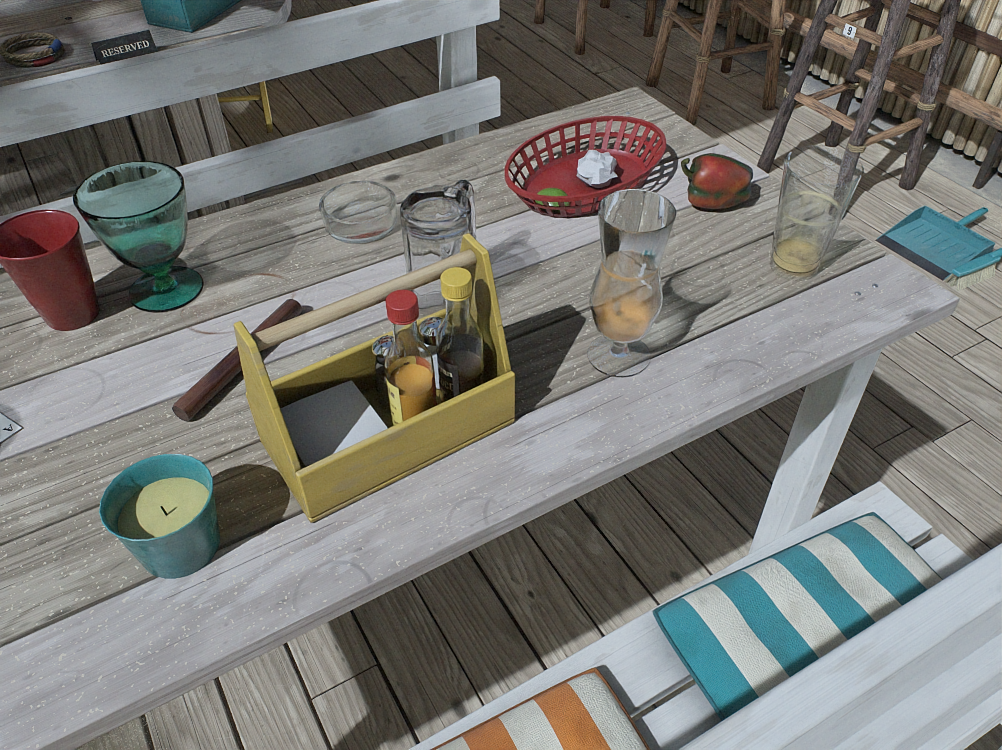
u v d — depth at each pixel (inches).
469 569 73.04
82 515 33.17
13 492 34.00
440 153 51.94
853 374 45.17
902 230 106.86
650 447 35.38
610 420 36.40
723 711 38.39
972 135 115.44
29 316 41.51
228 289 42.86
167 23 83.03
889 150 120.45
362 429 33.34
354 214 47.44
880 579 42.36
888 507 47.55
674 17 125.07
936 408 85.79
